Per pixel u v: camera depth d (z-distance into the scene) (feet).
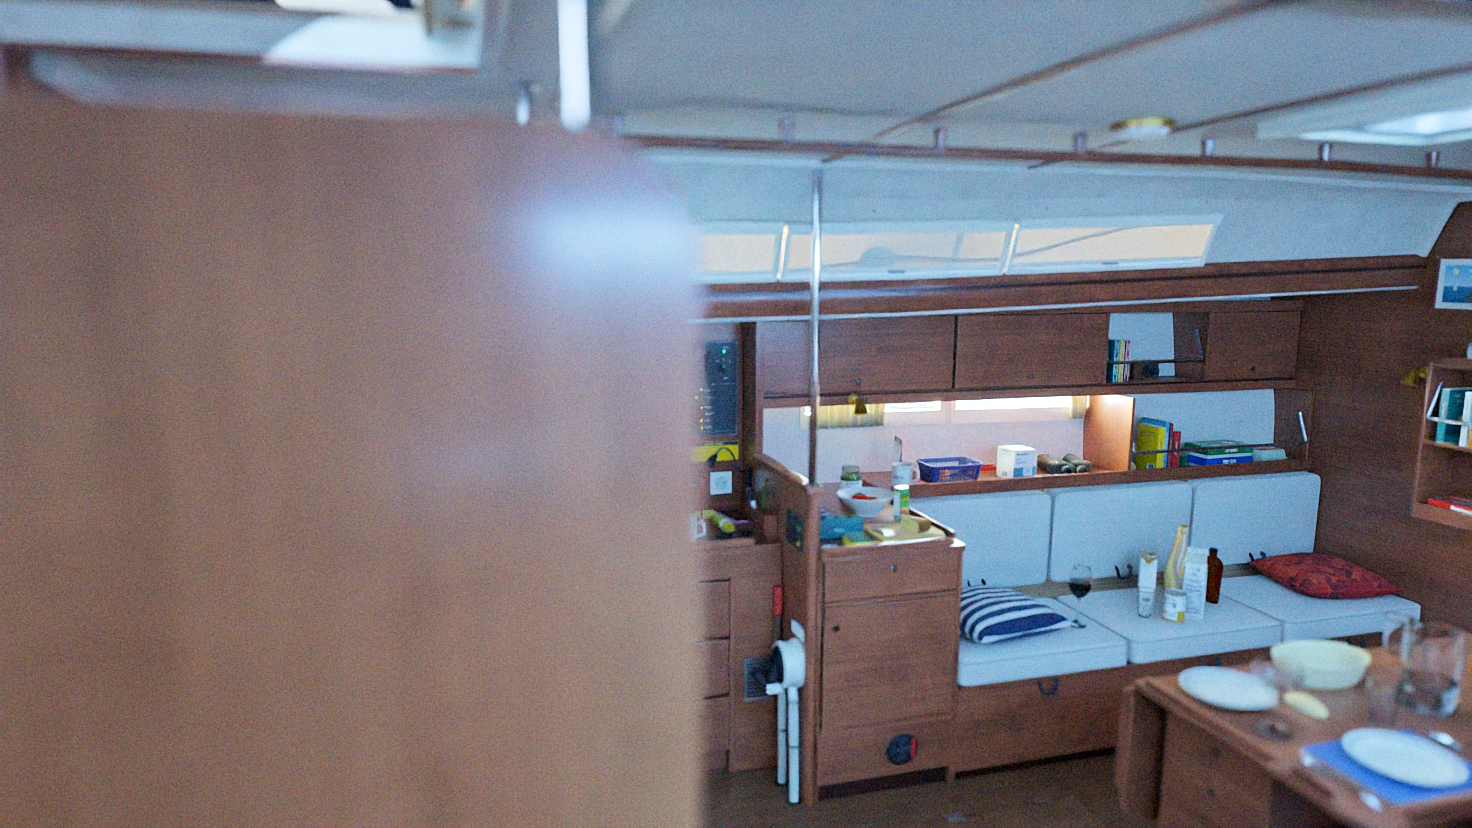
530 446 2.576
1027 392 12.418
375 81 5.623
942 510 11.626
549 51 4.925
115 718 2.392
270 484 2.407
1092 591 12.743
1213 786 7.071
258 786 2.518
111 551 2.329
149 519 2.341
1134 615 11.461
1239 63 5.252
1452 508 11.049
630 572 2.714
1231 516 12.886
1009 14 4.218
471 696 2.641
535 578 2.639
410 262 2.416
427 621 2.574
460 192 2.422
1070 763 10.841
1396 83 5.726
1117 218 10.301
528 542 2.617
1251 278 11.145
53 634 2.322
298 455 2.414
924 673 10.036
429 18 4.647
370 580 2.514
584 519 2.651
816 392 9.308
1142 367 13.179
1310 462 13.393
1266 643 11.248
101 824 2.423
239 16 4.873
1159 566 12.698
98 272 2.227
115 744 2.402
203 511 2.373
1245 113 6.822
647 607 2.746
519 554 2.615
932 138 7.842
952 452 13.168
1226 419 13.877
